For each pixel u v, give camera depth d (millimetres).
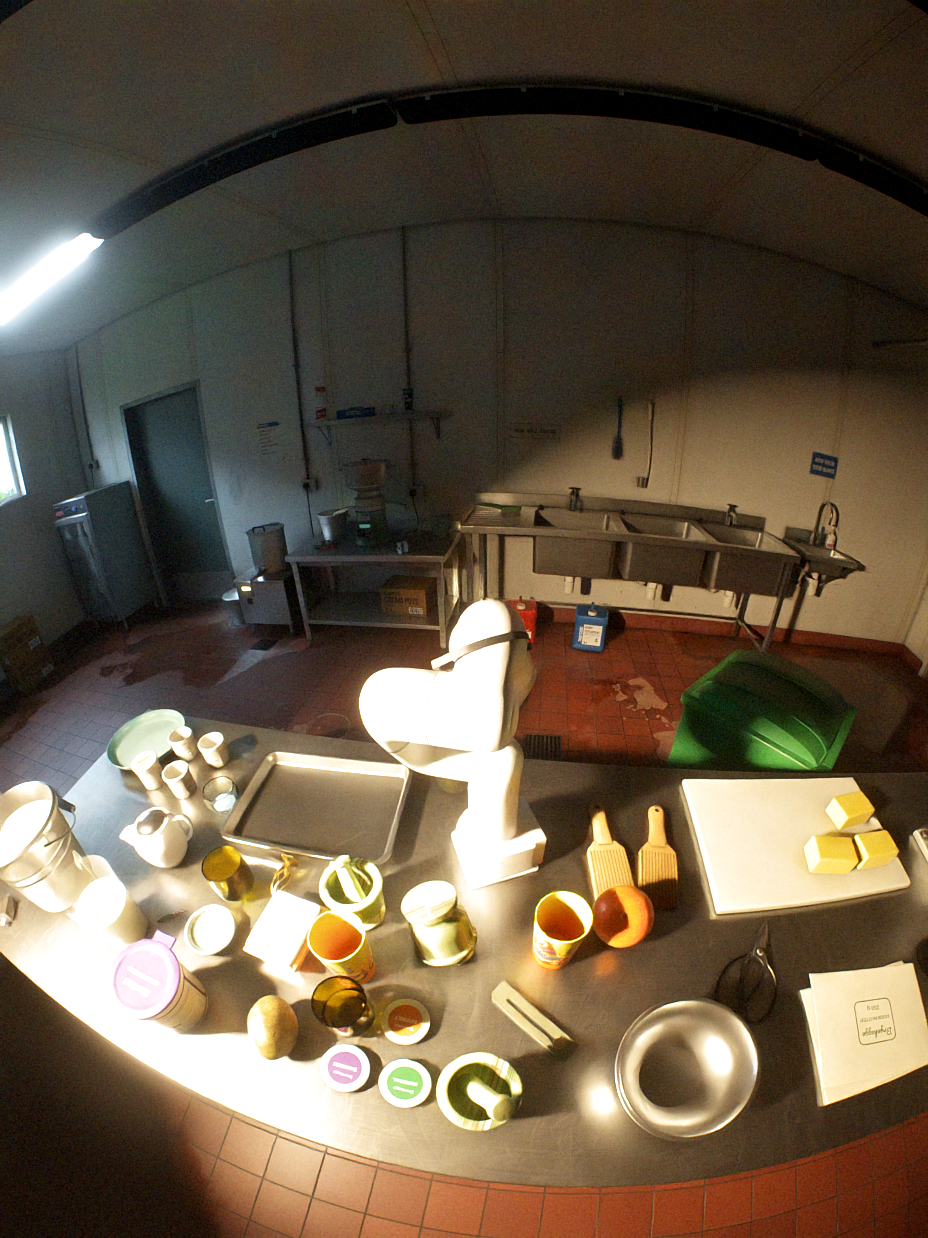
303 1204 621
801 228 1275
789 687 1249
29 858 508
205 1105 829
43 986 447
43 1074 705
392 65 559
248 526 3404
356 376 2657
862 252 1220
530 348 2417
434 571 3392
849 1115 289
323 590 3635
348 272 2239
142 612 3940
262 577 3154
